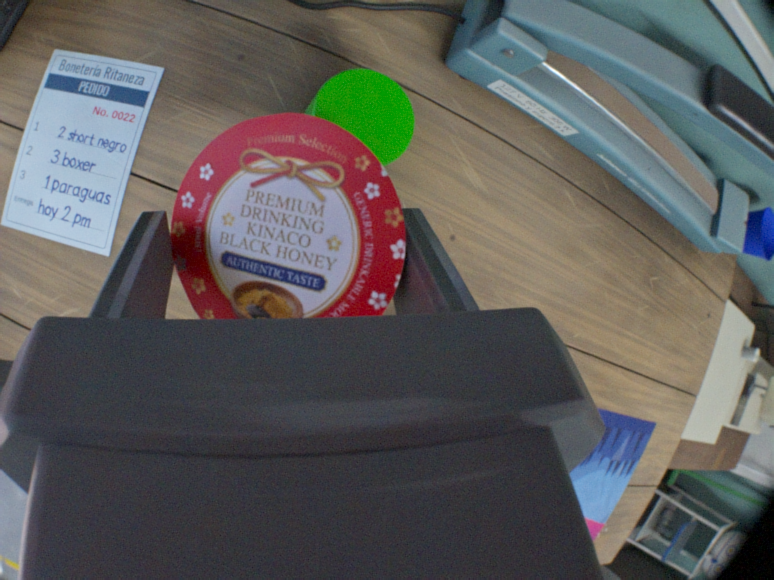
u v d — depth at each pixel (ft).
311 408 0.200
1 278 0.978
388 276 0.396
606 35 0.856
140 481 0.168
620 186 1.380
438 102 1.213
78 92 0.998
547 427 0.205
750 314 2.308
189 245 0.444
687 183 1.221
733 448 2.460
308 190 0.407
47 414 0.176
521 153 1.277
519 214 1.285
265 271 0.425
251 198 0.422
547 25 0.885
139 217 0.406
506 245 1.280
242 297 0.433
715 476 4.856
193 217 0.440
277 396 0.204
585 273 1.358
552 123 1.194
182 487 0.169
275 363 0.219
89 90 1.005
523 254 1.296
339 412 0.200
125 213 1.053
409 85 1.190
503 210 1.272
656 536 5.181
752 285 2.290
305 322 0.243
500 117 1.256
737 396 2.026
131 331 0.226
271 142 0.412
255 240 0.425
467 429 0.198
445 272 0.352
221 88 1.085
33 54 0.955
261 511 0.165
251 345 0.227
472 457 0.190
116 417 0.183
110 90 1.019
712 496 4.685
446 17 1.204
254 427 0.190
